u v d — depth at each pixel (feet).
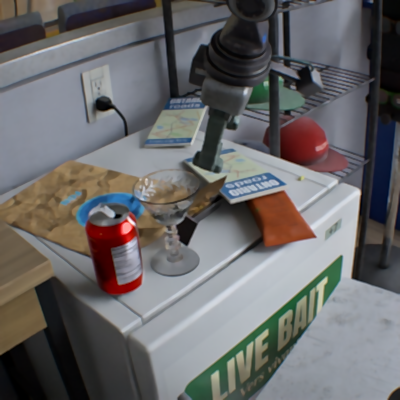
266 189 2.695
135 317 2.123
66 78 3.460
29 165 3.473
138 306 2.180
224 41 1.633
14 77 3.248
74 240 2.614
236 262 2.397
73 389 2.392
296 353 2.346
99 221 2.104
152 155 3.392
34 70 3.341
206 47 1.756
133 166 3.278
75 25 6.726
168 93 4.192
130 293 2.255
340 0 5.555
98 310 2.168
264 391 2.170
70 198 2.979
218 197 2.733
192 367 2.222
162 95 4.153
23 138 3.369
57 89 3.437
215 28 4.321
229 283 2.275
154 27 3.958
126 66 3.798
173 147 3.473
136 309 2.165
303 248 2.592
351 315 2.525
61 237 2.642
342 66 6.008
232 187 2.769
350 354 2.305
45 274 2.049
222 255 2.449
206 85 1.720
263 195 2.716
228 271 2.346
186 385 2.237
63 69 3.444
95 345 2.354
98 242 2.080
